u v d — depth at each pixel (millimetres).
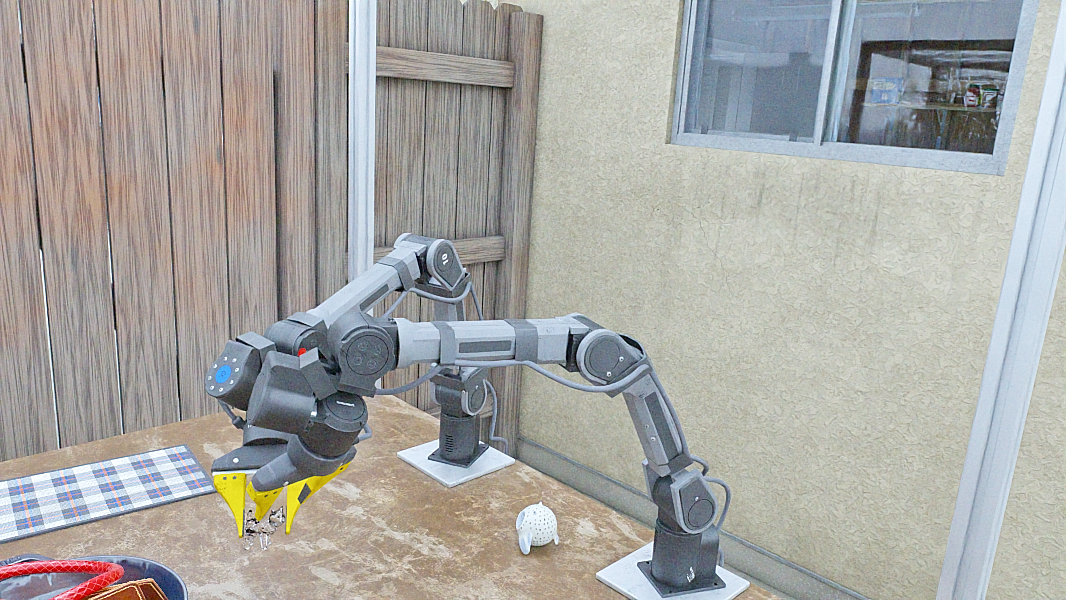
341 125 2335
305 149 2289
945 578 872
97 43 1876
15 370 1896
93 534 1118
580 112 2776
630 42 2588
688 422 2623
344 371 781
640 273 2683
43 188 1858
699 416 2589
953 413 2032
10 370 1888
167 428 1476
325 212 2358
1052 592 1926
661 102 2534
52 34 1805
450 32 2662
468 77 2710
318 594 1017
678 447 1005
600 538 1194
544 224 2971
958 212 1962
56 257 1908
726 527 2572
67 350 1971
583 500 1307
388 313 1141
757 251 2364
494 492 1315
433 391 1383
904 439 2129
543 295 3024
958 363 2008
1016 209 1873
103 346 2031
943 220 1989
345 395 826
